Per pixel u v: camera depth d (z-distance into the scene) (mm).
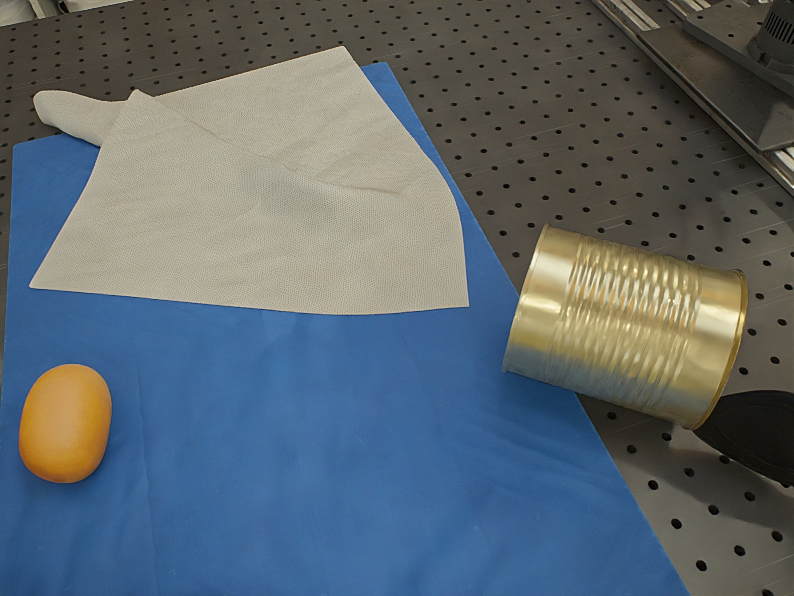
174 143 584
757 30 617
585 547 368
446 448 408
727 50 607
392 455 407
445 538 375
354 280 494
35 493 402
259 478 401
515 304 475
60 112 609
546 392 430
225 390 441
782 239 503
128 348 465
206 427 424
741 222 516
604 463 398
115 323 480
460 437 412
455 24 713
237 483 400
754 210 524
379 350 455
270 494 395
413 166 569
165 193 562
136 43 716
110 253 521
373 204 522
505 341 456
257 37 714
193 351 462
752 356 441
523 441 409
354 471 402
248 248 518
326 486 397
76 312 488
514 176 560
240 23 733
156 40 719
